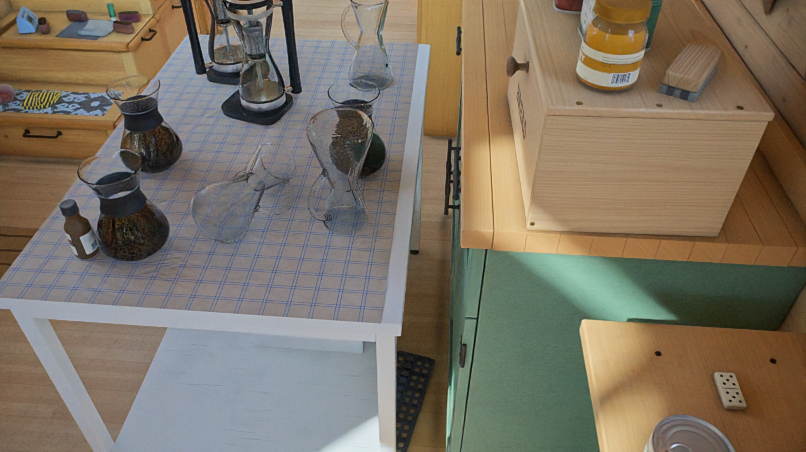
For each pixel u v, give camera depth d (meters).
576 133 0.757
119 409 1.688
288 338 1.528
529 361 1.049
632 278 0.909
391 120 1.402
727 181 0.790
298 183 1.232
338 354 1.541
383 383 1.091
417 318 1.924
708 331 0.839
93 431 1.282
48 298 1.008
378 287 1.027
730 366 0.798
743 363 0.801
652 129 0.748
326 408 1.429
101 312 1.015
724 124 0.738
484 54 1.248
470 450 1.242
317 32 3.413
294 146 1.326
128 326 1.899
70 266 1.062
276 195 1.204
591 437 1.179
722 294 0.915
